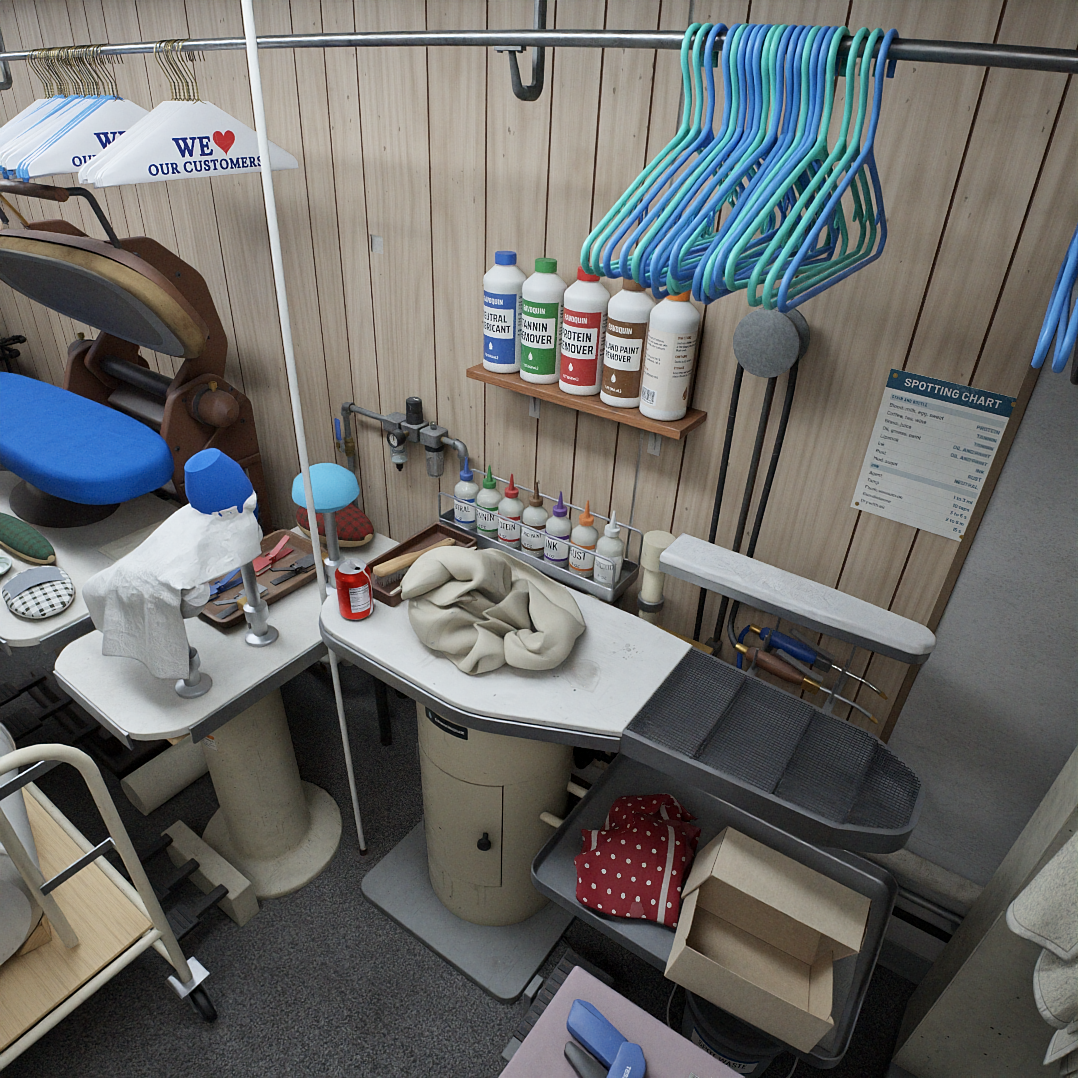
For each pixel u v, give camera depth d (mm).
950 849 1495
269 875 1849
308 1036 1556
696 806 1574
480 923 1765
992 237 1017
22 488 1943
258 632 1538
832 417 1265
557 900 1364
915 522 1255
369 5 1435
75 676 1433
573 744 1224
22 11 2127
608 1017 917
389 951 1730
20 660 2511
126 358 2195
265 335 2093
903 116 1015
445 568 1309
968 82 954
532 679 1290
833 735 1252
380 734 2258
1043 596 1183
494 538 1681
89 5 1932
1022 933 750
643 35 795
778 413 1319
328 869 1907
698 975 1145
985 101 952
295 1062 1510
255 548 1386
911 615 1333
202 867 1756
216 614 1617
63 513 1866
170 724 1342
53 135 1362
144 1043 1517
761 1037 1379
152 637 1277
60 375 3047
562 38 847
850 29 1005
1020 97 928
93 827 1968
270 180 1068
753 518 1440
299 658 1525
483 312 1606
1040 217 973
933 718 1394
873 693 1448
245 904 1738
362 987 1654
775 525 1418
